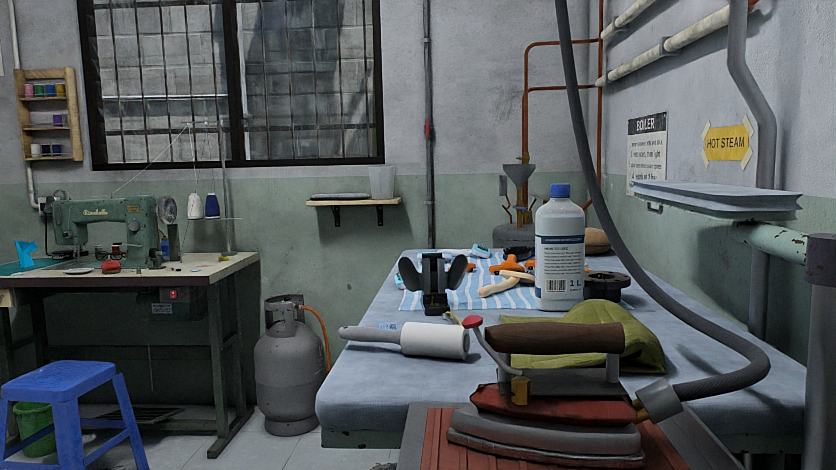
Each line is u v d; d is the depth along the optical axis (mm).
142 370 2788
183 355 2555
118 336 2774
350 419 755
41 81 2638
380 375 835
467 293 1319
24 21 2608
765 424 718
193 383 2779
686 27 1399
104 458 2302
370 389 785
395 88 2533
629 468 565
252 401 2770
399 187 2588
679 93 1450
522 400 581
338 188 2607
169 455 2313
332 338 2701
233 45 2585
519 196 2186
